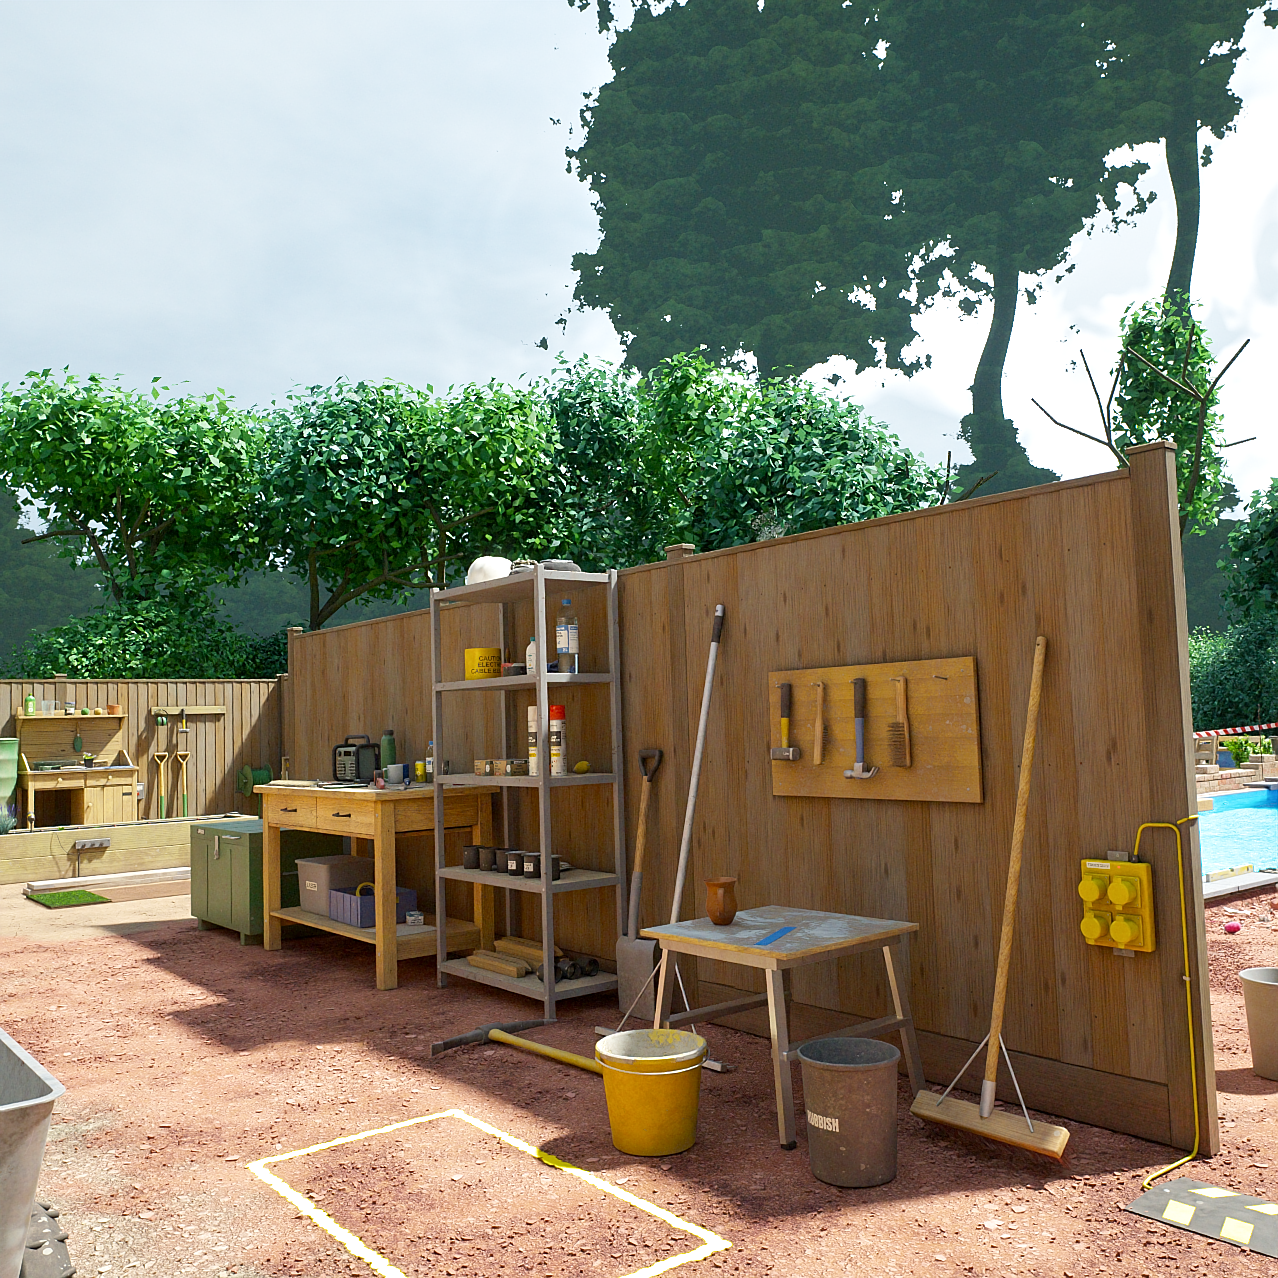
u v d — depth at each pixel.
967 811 3.621
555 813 5.374
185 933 7.014
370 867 6.264
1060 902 3.366
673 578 4.741
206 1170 3.158
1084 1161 3.028
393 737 6.406
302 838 6.671
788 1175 2.996
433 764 5.387
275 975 5.710
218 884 6.848
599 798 5.105
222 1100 3.765
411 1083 3.888
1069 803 3.353
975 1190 2.867
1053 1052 3.378
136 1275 2.555
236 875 6.621
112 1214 2.890
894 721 3.812
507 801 5.581
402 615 6.576
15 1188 1.618
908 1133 3.273
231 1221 2.822
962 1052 3.616
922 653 3.763
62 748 12.163
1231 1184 2.842
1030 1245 2.561
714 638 4.459
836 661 4.054
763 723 4.323
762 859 4.319
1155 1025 3.143
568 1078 3.883
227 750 13.289
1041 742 3.429
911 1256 2.523
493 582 5.010
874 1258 2.522
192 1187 3.042
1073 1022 3.329
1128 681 3.221
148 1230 2.789
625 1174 3.041
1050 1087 3.379
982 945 3.571
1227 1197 2.755
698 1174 3.026
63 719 12.190
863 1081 2.898
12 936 7.105
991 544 3.574
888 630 3.879
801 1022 4.145
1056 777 3.385
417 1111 3.600
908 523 3.823
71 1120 3.618
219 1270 2.567
